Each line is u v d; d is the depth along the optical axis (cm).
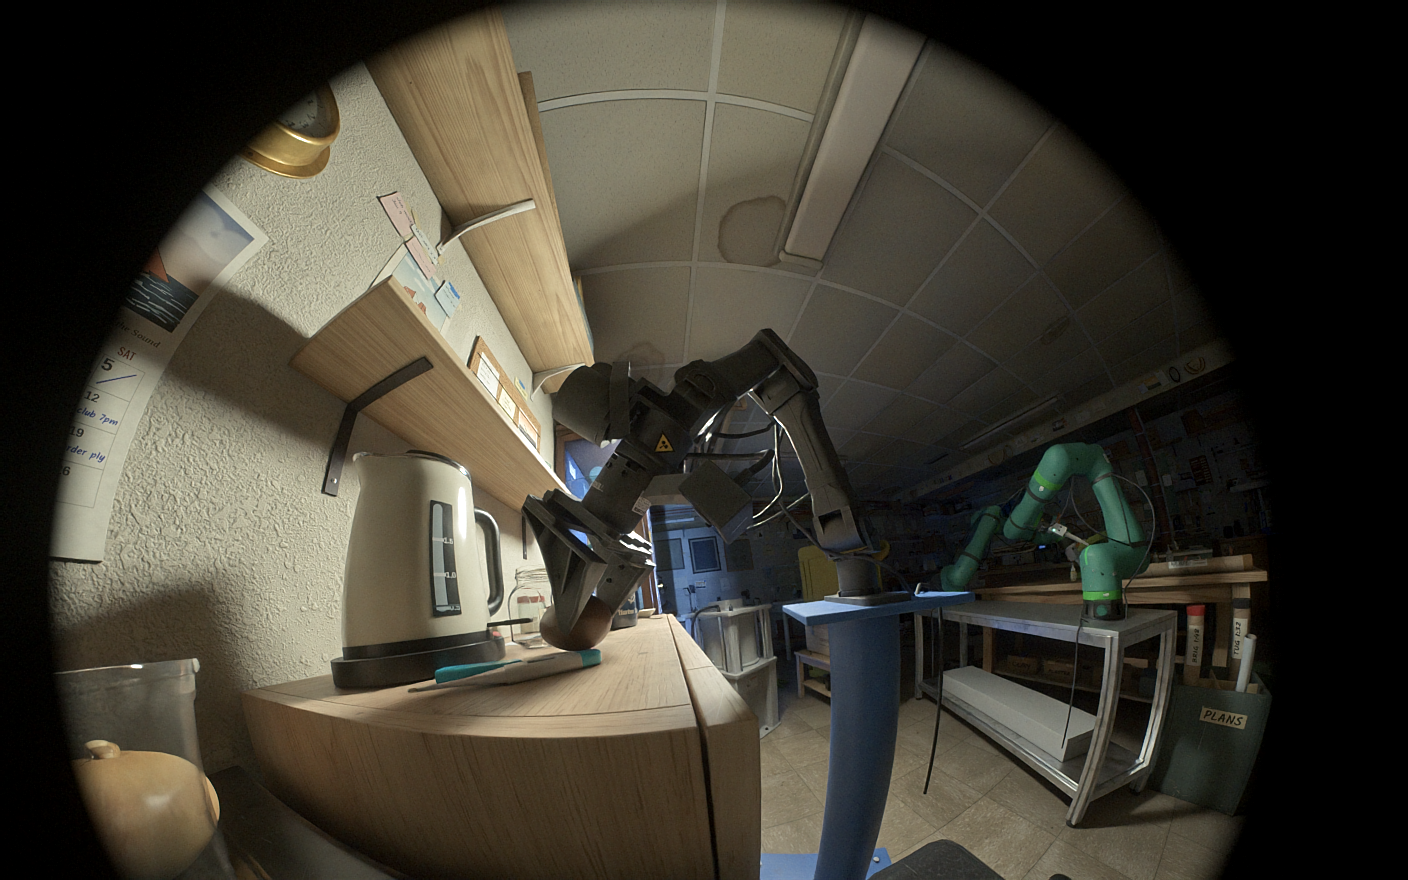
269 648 10.0
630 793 6.9
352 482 20.6
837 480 30.6
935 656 185.8
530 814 6.7
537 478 55.1
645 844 6.8
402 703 9.4
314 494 15.3
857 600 28.9
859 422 174.8
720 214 39.8
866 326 82.2
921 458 224.0
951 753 73.2
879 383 124.3
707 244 52.6
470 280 32.0
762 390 33.6
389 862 6.3
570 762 6.9
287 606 12.5
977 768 57.6
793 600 296.7
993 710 65.8
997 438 146.7
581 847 6.7
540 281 42.3
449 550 18.7
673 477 19.4
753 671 138.2
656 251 55.2
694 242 51.7
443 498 18.5
